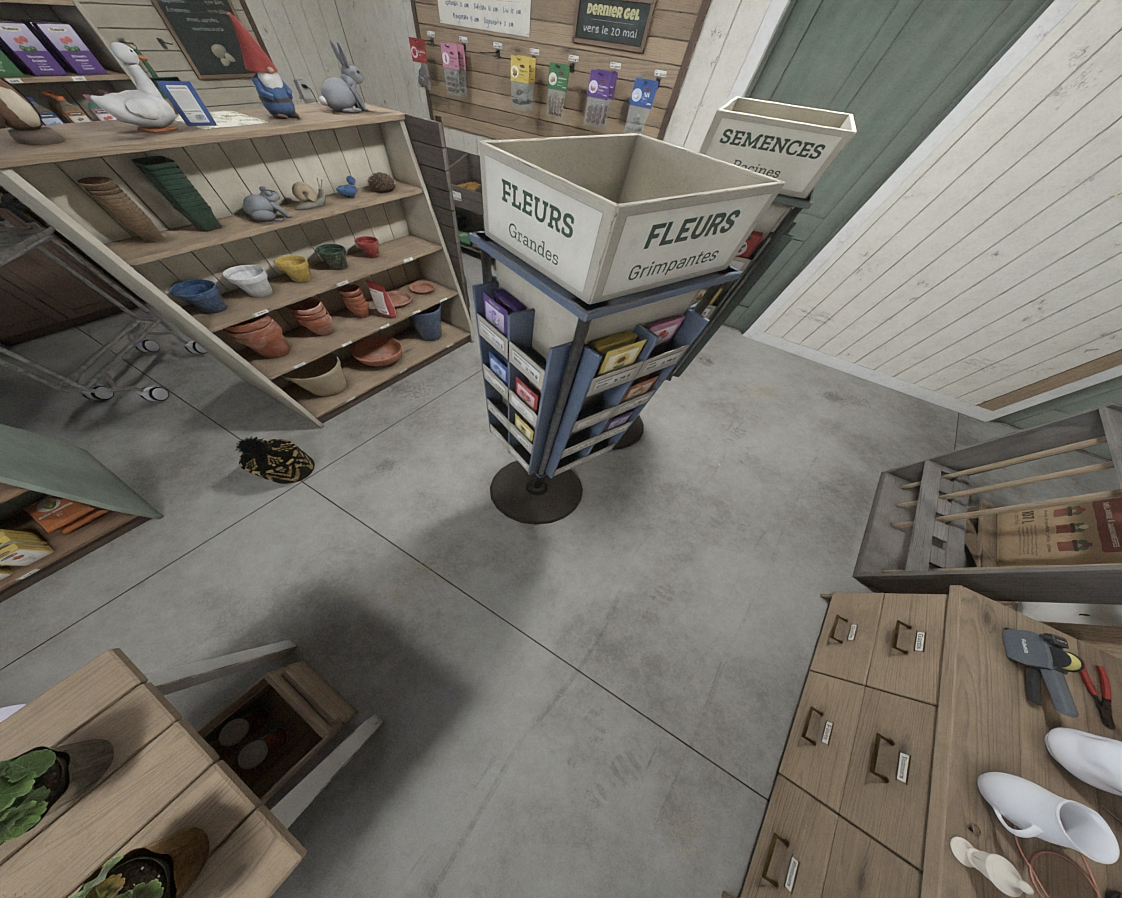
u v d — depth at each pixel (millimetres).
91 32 1754
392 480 1830
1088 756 787
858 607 1381
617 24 1828
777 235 852
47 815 607
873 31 1507
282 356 1689
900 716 999
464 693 1304
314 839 1059
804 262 2305
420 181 1624
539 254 464
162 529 1590
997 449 1632
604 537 1722
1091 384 2005
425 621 1440
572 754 1221
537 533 1710
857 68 1598
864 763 986
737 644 1473
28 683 1231
